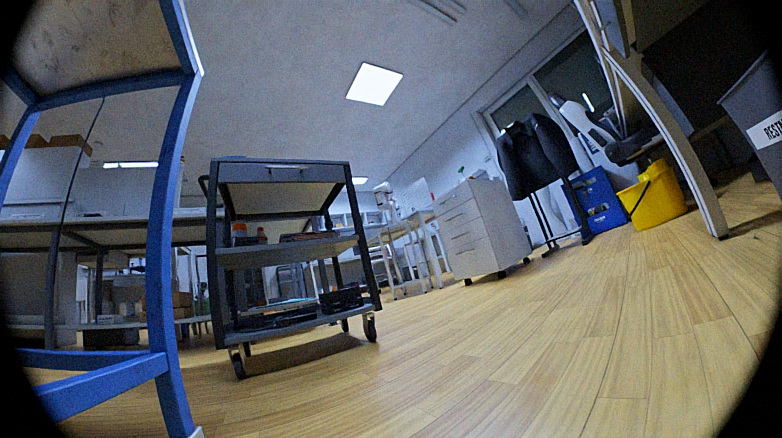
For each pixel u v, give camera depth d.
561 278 0.789
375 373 0.484
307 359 0.686
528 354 0.355
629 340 0.230
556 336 0.373
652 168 0.793
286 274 4.252
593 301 0.442
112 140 1.889
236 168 0.751
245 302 1.127
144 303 0.919
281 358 0.729
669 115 0.378
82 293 1.717
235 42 1.678
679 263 0.335
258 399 0.389
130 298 2.481
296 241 0.808
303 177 0.884
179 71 0.318
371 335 0.775
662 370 0.137
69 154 1.061
